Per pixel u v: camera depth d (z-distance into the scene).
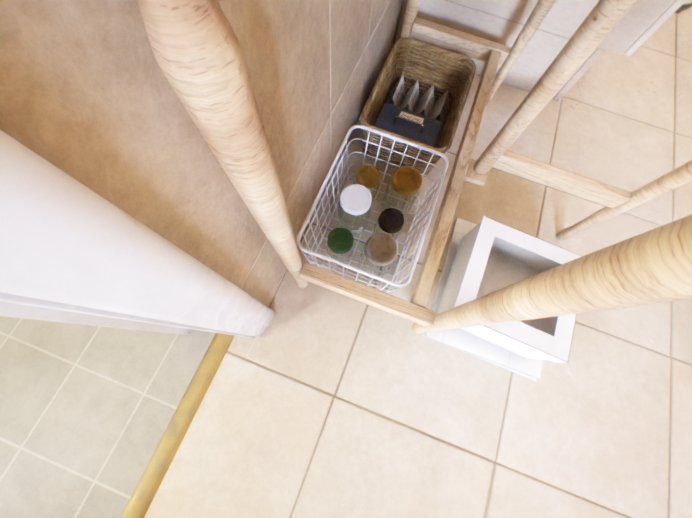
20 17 0.109
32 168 0.116
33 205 0.121
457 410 0.560
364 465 0.523
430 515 0.506
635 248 0.152
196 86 0.134
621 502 0.527
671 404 0.586
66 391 0.534
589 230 0.699
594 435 0.559
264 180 0.218
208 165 0.246
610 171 0.757
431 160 0.642
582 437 0.557
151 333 0.573
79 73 0.133
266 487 0.505
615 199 0.523
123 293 0.192
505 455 0.541
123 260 0.176
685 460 0.555
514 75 0.800
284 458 0.520
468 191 0.715
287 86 0.328
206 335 0.578
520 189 0.725
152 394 0.540
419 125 0.655
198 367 0.558
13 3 0.106
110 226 0.159
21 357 0.547
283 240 0.336
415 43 0.700
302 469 0.516
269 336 0.583
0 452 0.500
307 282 0.597
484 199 0.710
